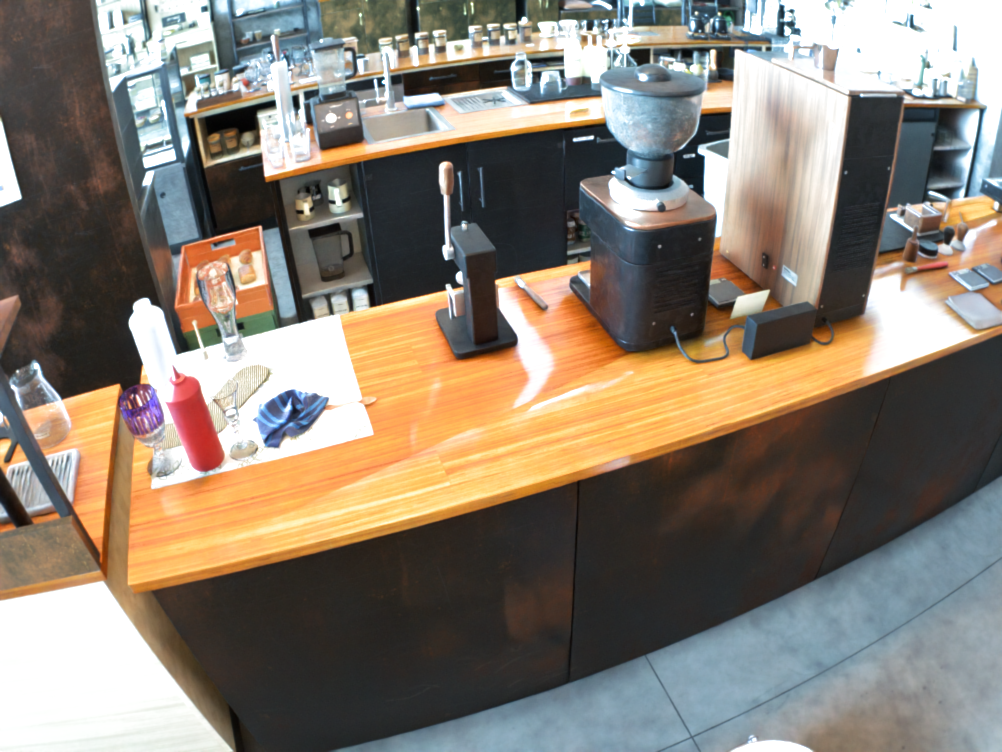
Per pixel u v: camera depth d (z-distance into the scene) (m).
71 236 2.234
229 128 4.213
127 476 1.510
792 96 1.479
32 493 1.286
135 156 2.596
